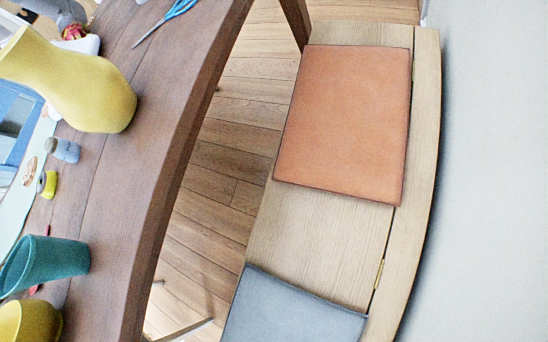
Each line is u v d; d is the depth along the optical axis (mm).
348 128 482
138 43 409
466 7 342
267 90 1189
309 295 420
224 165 1141
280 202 520
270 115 1135
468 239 249
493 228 193
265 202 533
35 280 206
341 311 386
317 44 599
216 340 875
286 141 526
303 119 526
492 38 242
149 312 1034
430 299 308
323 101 522
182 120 298
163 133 295
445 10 506
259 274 463
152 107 323
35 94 717
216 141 1206
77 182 358
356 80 509
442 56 547
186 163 410
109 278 259
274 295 430
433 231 411
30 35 178
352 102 495
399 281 383
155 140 298
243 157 1116
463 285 220
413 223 408
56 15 497
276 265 478
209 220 1077
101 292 258
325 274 438
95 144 364
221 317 905
